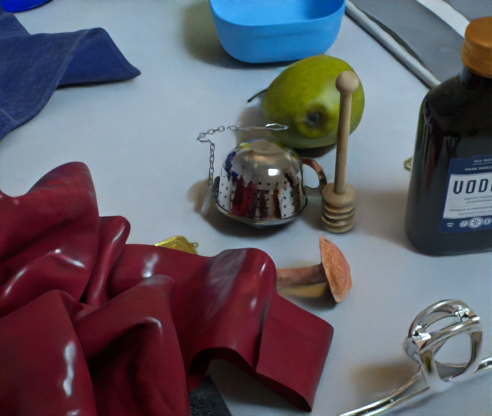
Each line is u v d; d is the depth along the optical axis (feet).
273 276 1.470
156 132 1.973
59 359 1.197
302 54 2.105
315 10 2.279
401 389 1.422
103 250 1.519
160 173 1.869
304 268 1.582
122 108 2.042
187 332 1.490
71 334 1.218
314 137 1.785
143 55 2.203
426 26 2.213
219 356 1.388
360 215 1.761
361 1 2.310
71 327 1.228
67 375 1.192
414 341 1.324
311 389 1.410
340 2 2.129
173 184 1.842
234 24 2.024
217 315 1.401
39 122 2.010
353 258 1.675
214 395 1.437
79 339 1.247
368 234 1.721
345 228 1.721
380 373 1.479
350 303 1.593
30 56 2.072
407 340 1.351
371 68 2.139
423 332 1.334
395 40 2.169
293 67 1.825
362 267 1.657
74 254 1.470
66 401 1.180
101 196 1.820
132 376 1.274
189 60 2.182
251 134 1.960
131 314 1.255
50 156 1.919
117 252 1.534
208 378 1.462
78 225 1.463
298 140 1.804
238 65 2.161
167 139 1.954
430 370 1.332
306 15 2.284
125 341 1.303
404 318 1.565
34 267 1.388
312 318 1.481
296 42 2.067
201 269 1.585
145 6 2.378
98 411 1.306
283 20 2.277
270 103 1.815
